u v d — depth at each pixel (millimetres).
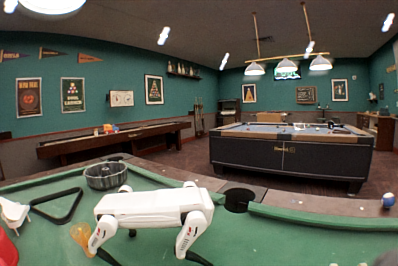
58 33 2180
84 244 318
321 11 2003
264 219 504
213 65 6361
